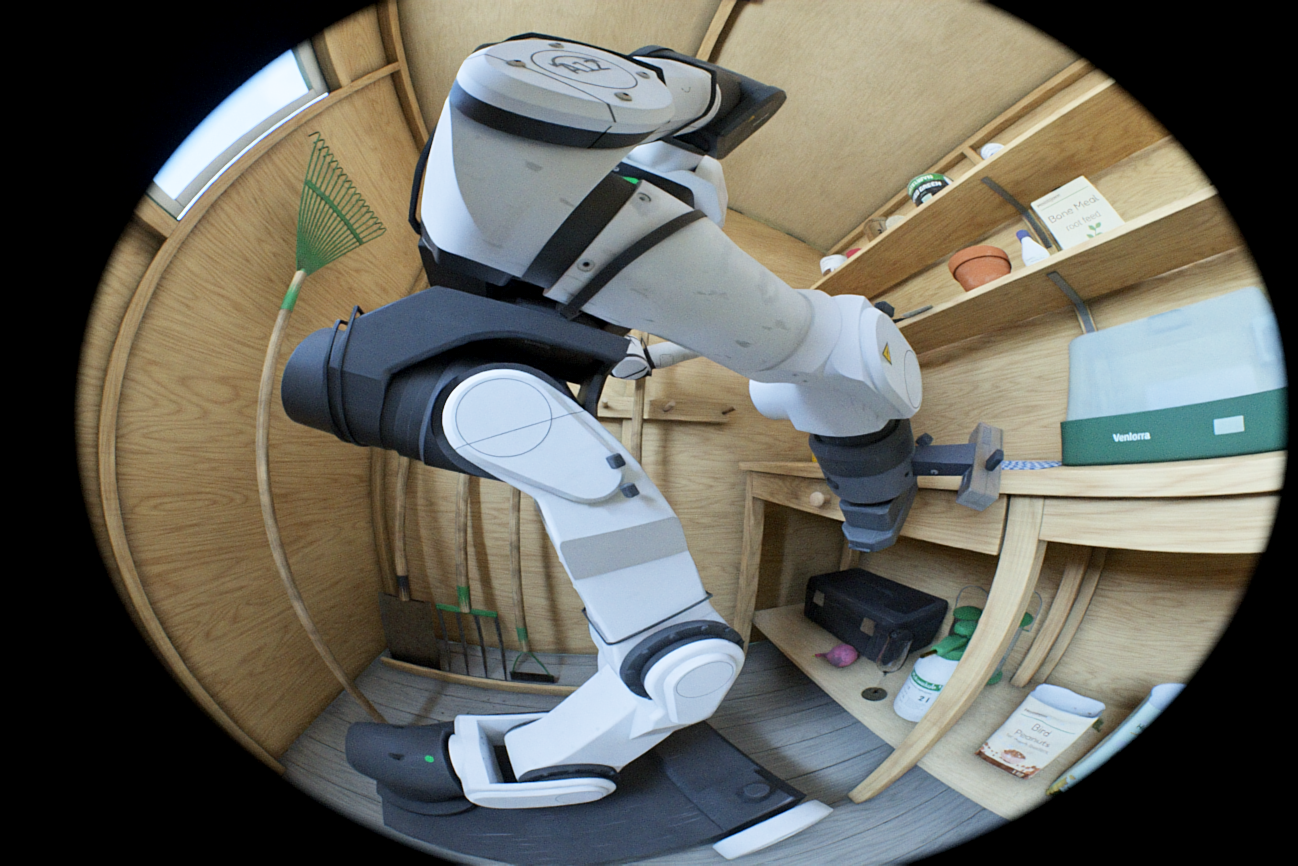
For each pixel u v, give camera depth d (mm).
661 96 60
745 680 698
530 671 668
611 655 252
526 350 326
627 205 87
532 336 241
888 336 161
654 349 758
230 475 234
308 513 451
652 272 105
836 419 223
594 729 213
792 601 1000
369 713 184
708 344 148
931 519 345
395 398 193
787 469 706
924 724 176
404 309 191
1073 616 233
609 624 247
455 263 123
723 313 130
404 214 625
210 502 169
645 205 91
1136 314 207
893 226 613
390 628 557
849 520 288
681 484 983
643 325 134
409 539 772
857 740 331
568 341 253
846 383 158
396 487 731
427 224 100
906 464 229
